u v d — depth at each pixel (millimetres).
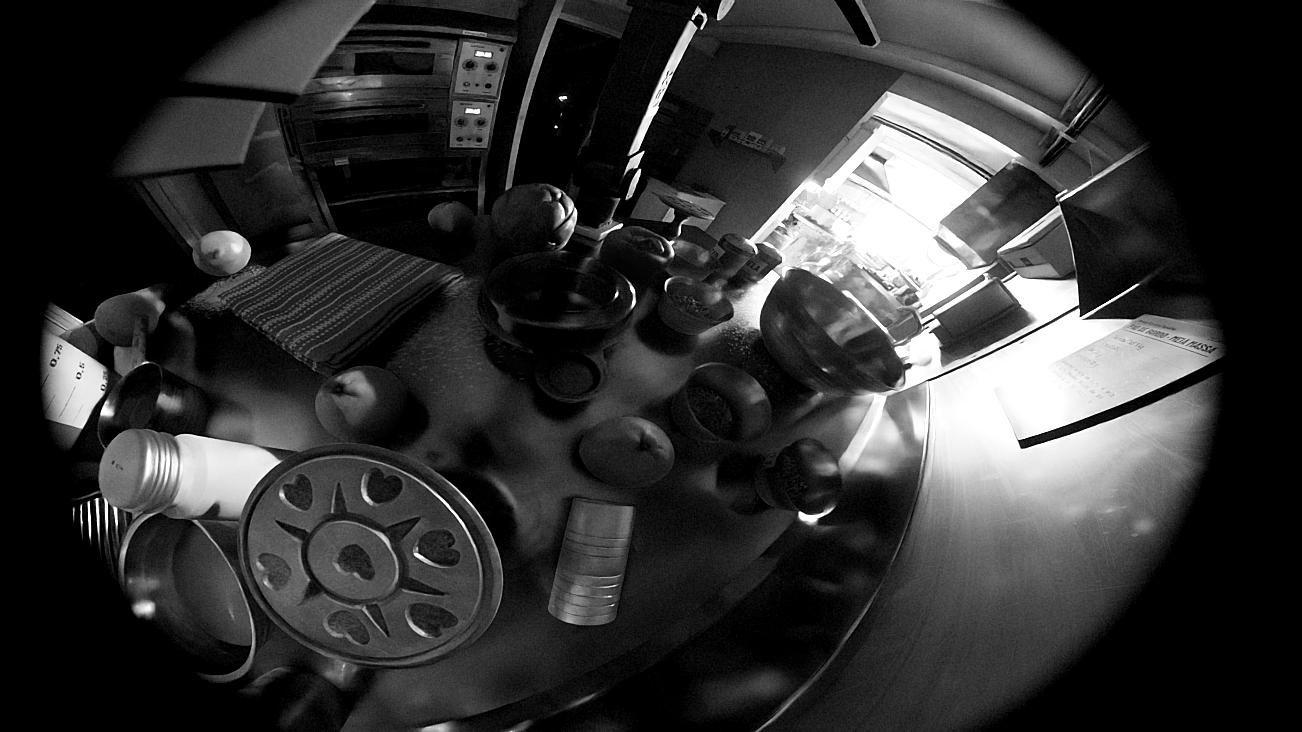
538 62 540
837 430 284
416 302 177
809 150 1119
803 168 1232
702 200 1672
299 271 149
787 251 2742
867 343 331
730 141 1325
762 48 695
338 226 991
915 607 53
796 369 266
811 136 1040
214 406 71
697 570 141
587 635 93
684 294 306
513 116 867
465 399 167
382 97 402
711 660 71
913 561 85
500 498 137
